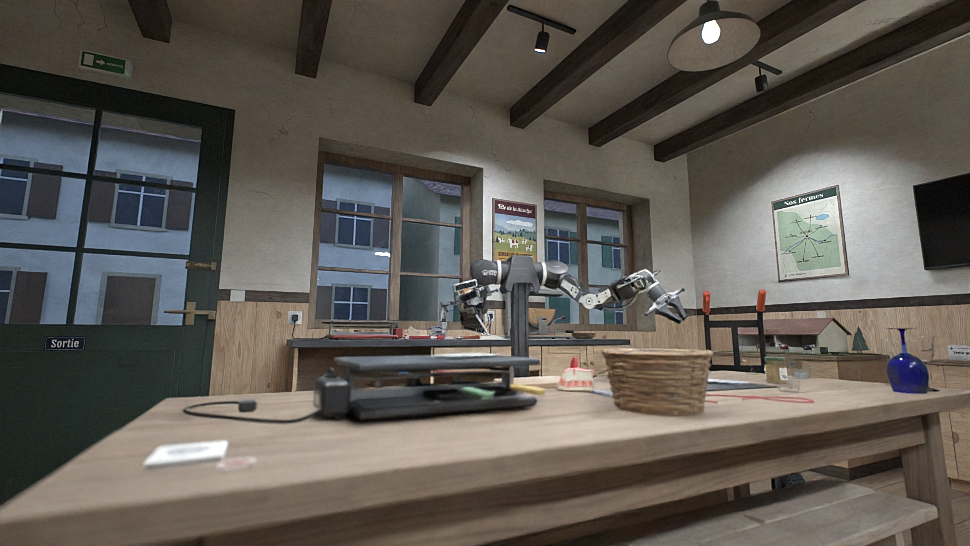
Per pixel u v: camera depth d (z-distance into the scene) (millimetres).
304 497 514
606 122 4098
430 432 768
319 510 520
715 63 1827
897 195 3251
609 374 1041
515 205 3829
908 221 3185
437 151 3580
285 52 3146
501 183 3814
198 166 2769
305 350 2944
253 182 2947
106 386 2432
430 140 3565
